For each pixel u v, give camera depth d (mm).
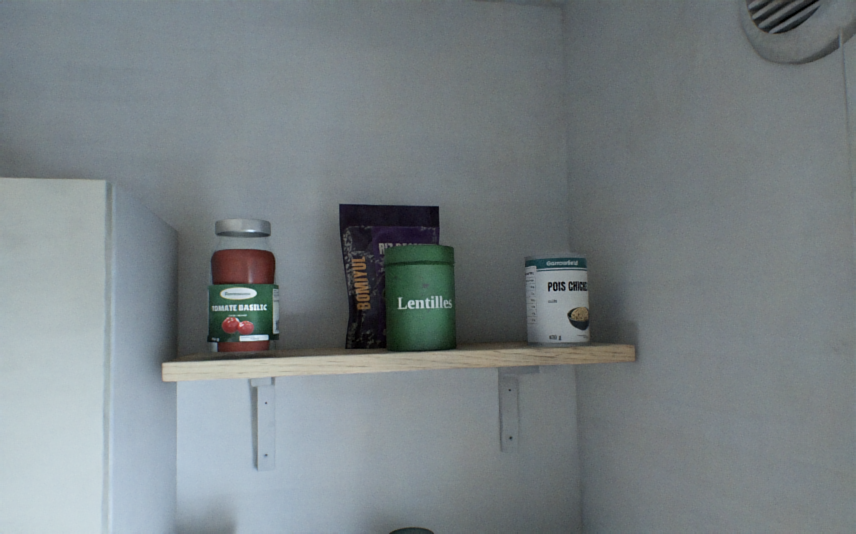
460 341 925
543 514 931
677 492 710
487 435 923
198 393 845
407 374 905
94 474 513
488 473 919
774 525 568
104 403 520
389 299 745
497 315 940
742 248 604
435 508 899
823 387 514
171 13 875
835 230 502
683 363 696
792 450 547
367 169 915
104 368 521
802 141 533
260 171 884
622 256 819
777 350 562
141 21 866
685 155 690
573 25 957
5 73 826
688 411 688
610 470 857
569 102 971
